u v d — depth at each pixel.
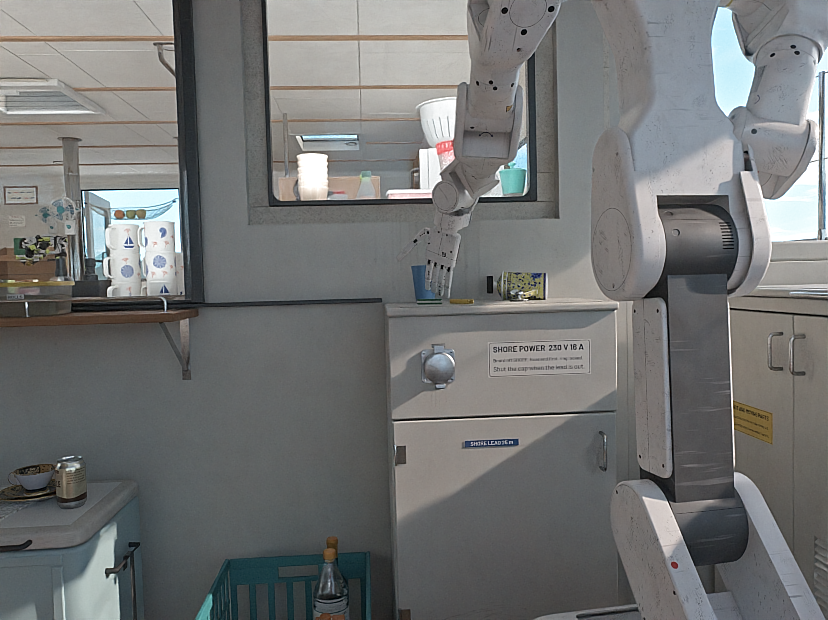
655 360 1.022
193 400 1.925
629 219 0.976
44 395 1.897
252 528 1.954
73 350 1.896
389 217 1.981
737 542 0.998
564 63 1.952
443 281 1.712
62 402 1.901
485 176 1.472
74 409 1.904
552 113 1.999
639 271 0.969
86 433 1.909
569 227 1.976
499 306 1.607
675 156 1.009
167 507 1.934
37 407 1.897
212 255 1.910
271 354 1.934
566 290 1.984
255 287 1.922
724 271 1.010
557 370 1.635
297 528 1.963
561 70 1.953
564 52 1.951
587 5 1.949
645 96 1.023
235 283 1.918
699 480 1.002
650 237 0.962
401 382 1.611
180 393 1.922
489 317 1.618
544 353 1.631
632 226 0.970
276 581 1.883
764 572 0.970
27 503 1.655
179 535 1.940
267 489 1.951
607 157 1.036
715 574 2.004
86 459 1.913
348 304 1.942
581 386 1.641
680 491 0.997
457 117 1.282
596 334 1.638
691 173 1.011
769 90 1.028
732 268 1.009
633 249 0.968
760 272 1.007
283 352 1.936
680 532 0.967
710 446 1.006
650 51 1.016
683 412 0.999
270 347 1.933
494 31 1.058
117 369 1.907
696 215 1.004
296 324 1.935
